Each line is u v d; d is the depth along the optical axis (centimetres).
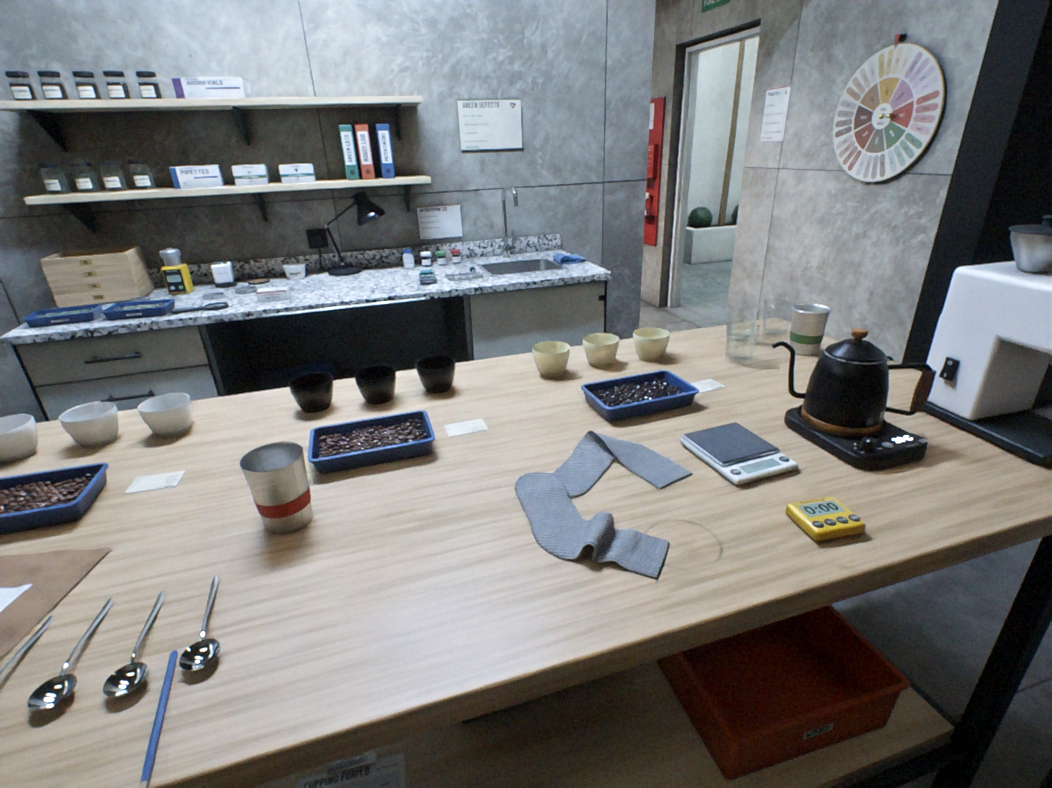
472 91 251.8
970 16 233.3
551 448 96.1
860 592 67.9
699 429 100.5
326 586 67.5
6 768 48.5
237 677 56.1
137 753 49.3
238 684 55.4
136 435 106.1
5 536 78.7
